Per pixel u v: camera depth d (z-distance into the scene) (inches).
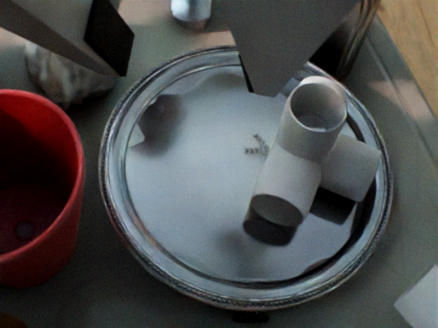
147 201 14.87
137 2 19.83
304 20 3.50
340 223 15.03
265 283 14.07
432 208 16.90
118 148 15.36
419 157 17.74
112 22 5.88
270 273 14.22
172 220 14.67
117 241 15.58
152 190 15.03
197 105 16.41
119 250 15.46
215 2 20.13
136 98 16.15
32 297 14.59
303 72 17.14
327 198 15.35
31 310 14.42
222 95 16.65
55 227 11.61
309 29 3.67
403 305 13.14
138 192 14.97
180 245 14.37
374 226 14.87
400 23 54.48
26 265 12.05
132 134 15.79
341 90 15.41
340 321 15.01
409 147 17.89
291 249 14.56
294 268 14.33
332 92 13.80
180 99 16.47
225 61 17.15
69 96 16.37
